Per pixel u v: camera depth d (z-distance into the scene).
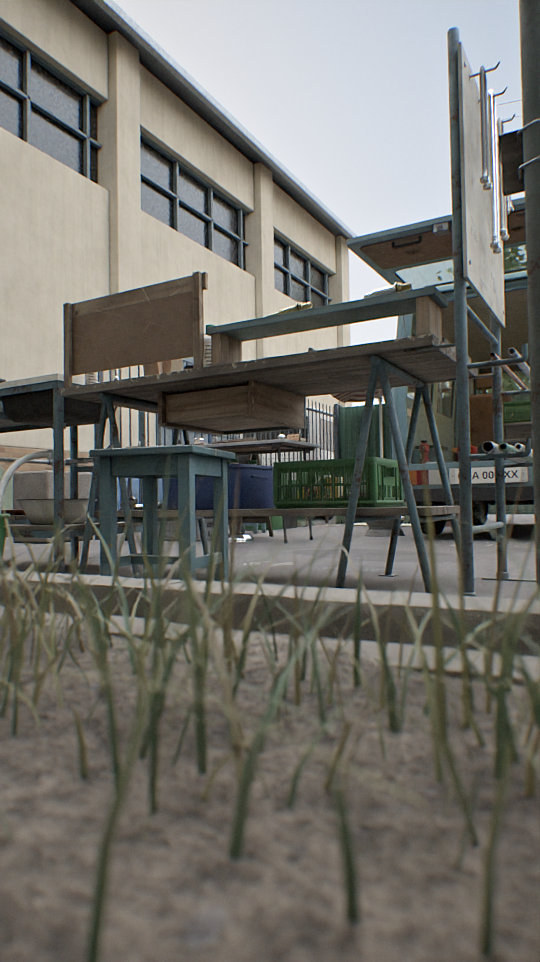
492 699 0.396
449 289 4.469
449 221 3.408
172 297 2.349
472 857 0.231
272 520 6.775
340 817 0.190
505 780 0.171
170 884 0.223
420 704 0.417
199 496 2.455
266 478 2.529
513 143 1.238
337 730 0.372
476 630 0.421
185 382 2.346
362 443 1.995
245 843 0.247
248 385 2.329
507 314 5.372
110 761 0.337
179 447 1.689
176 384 2.382
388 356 1.979
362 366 2.119
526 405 4.984
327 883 0.220
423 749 0.340
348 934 0.195
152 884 0.223
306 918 0.203
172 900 0.214
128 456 1.765
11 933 0.198
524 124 1.184
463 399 1.790
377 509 2.004
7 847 0.248
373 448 9.677
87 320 2.563
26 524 2.947
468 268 1.789
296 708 0.411
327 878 0.222
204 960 0.186
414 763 0.322
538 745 0.264
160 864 0.236
